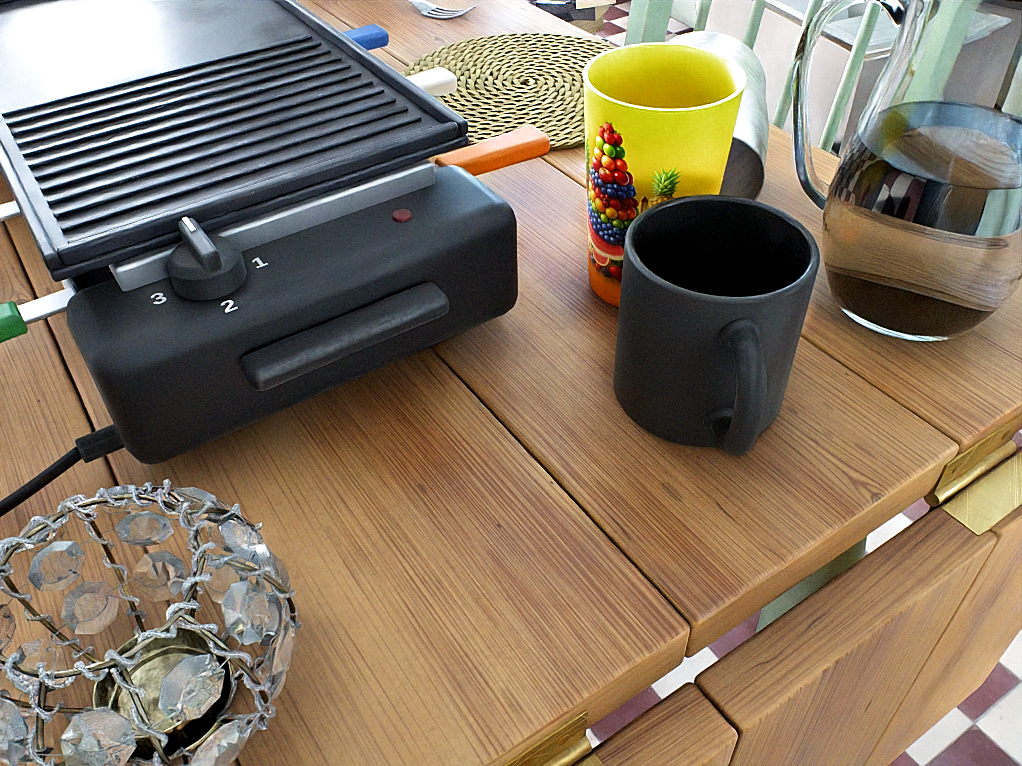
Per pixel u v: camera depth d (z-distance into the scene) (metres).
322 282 0.389
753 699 0.357
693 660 1.151
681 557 0.369
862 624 0.381
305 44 0.532
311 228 0.415
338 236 0.410
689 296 0.357
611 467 0.407
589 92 0.424
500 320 0.490
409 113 0.463
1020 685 1.113
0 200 0.602
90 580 0.368
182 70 0.511
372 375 0.459
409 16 0.840
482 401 0.446
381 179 0.425
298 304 0.386
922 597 0.393
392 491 0.400
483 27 0.814
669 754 0.341
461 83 0.712
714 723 0.350
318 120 0.456
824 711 0.412
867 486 0.395
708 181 0.438
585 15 2.303
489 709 0.321
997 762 1.043
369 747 0.312
